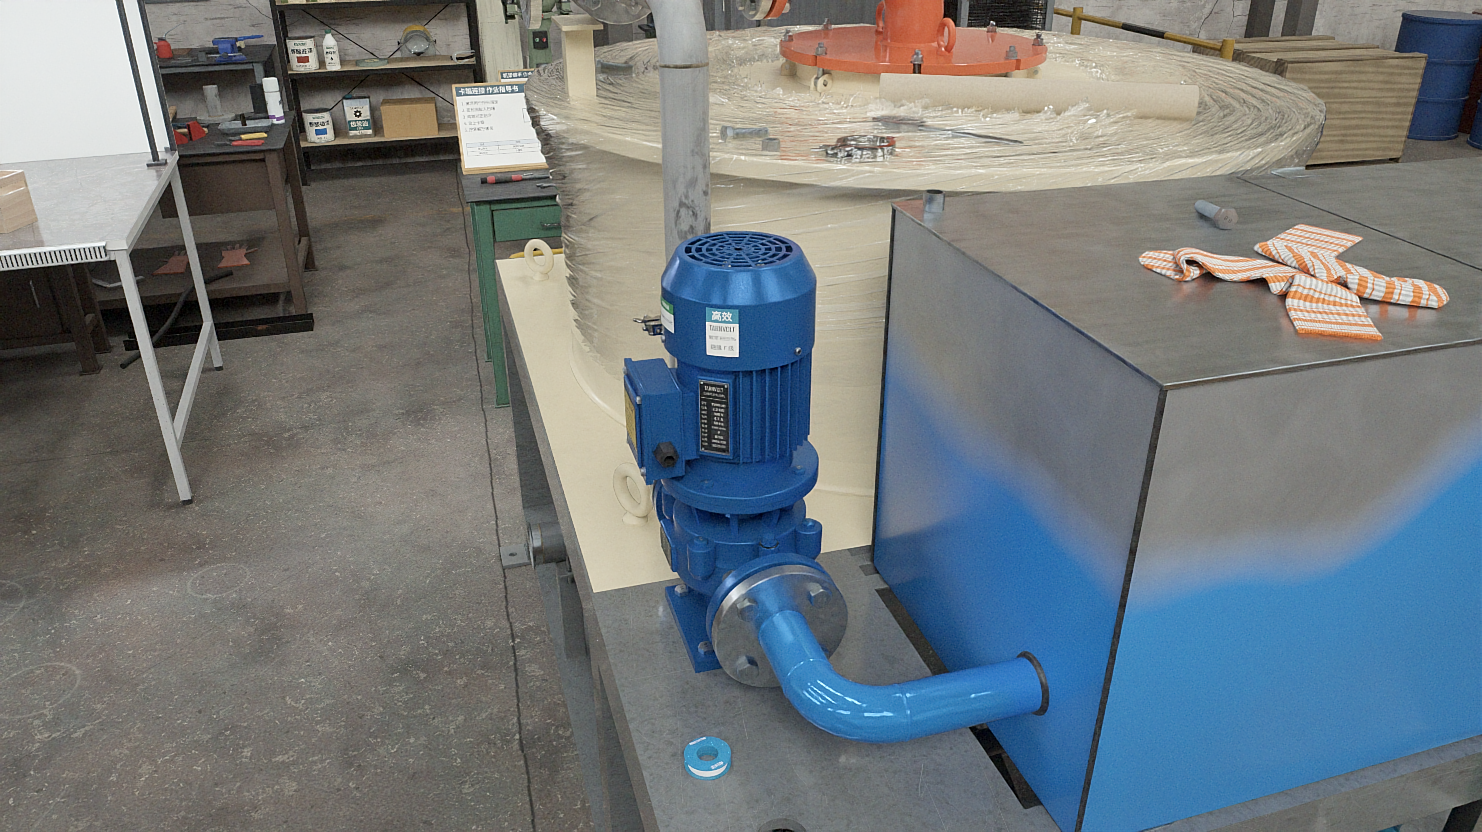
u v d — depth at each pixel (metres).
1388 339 0.989
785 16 4.136
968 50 2.039
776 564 1.267
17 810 2.328
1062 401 1.065
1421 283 1.109
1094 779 1.113
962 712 1.145
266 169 4.613
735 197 1.641
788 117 1.802
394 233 6.010
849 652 1.429
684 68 1.353
